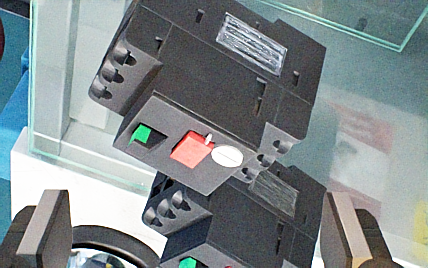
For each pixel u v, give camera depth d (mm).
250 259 361
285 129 293
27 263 172
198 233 360
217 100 283
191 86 279
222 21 305
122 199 490
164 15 290
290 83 307
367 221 201
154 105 273
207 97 281
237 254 357
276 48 314
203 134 279
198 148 281
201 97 279
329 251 202
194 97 278
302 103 305
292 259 378
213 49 295
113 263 516
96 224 529
